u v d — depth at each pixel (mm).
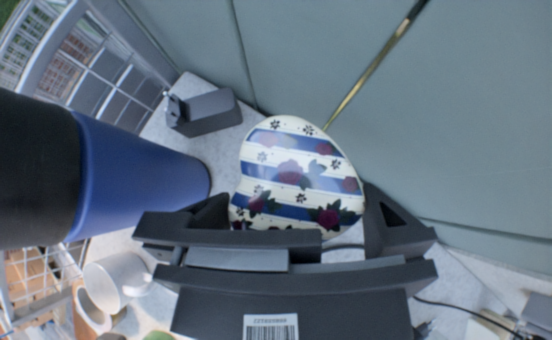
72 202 58
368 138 160
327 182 103
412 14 60
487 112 55
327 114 179
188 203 197
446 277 249
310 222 108
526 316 73
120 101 389
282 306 55
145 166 116
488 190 94
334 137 207
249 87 228
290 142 102
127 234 255
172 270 64
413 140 117
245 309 55
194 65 270
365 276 54
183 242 73
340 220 107
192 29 153
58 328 938
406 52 65
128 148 102
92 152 70
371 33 72
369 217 106
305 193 105
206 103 210
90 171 68
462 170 100
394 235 86
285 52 128
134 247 254
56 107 54
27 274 628
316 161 102
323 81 135
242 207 111
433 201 180
